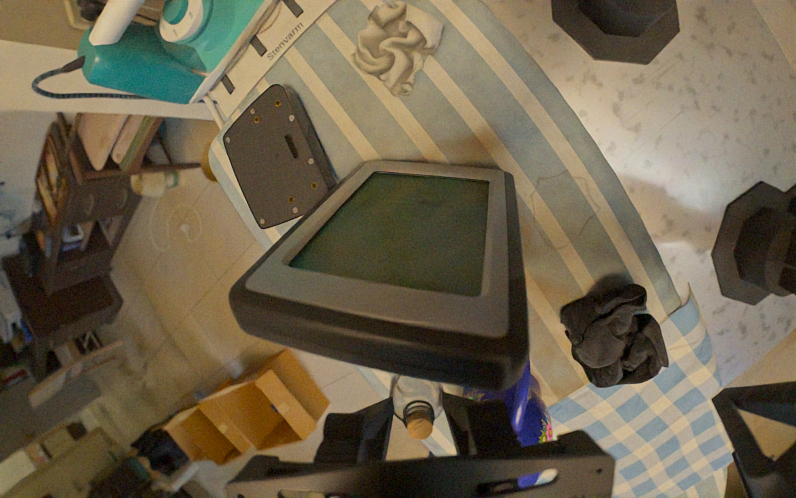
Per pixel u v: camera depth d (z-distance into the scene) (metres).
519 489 0.091
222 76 0.350
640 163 0.402
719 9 0.308
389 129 0.314
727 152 0.358
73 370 1.725
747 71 0.318
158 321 1.857
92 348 2.170
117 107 0.544
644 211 0.414
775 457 1.020
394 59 0.287
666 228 0.409
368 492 0.091
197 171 1.482
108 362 2.159
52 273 1.306
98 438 2.883
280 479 0.092
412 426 0.170
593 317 0.283
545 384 0.332
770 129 0.325
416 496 0.090
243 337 1.645
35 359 1.375
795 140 0.311
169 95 0.316
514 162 0.293
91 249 1.572
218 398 1.440
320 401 1.538
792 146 0.316
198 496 2.535
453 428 0.170
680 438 0.302
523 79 0.273
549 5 0.384
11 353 1.633
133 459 2.176
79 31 0.378
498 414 0.131
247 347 1.656
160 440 1.853
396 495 0.091
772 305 0.373
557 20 0.379
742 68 0.320
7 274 1.223
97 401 2.758
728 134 0.351
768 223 0.314
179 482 2.034
